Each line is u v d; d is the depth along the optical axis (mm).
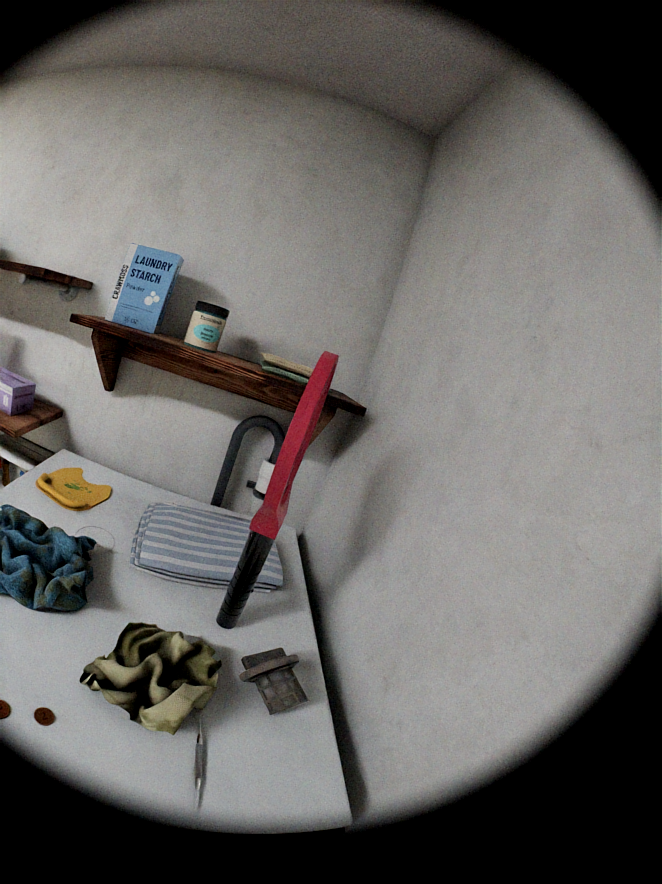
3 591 275
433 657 256
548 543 195
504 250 358
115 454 839
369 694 311
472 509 317
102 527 544
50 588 302
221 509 798
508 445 293
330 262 767
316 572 694
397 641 329
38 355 766
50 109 568
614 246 161
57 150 622
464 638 233
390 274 780
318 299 786
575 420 207
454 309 482
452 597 283
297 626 474
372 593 444
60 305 743
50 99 554
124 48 467
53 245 701
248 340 798
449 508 360
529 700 120
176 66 582
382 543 483
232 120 657
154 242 729
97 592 388
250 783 168
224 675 330
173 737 207
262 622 462
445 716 184
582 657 104
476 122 441
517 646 168
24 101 533
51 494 539
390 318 774
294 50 479
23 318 738
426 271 624
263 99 643
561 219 236
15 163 608
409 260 738
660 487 102
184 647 326
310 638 450
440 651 253
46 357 769
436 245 597
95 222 700
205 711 260
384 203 736
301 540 889
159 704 215
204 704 262
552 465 223
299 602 541
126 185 684
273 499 321
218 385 798
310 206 732
